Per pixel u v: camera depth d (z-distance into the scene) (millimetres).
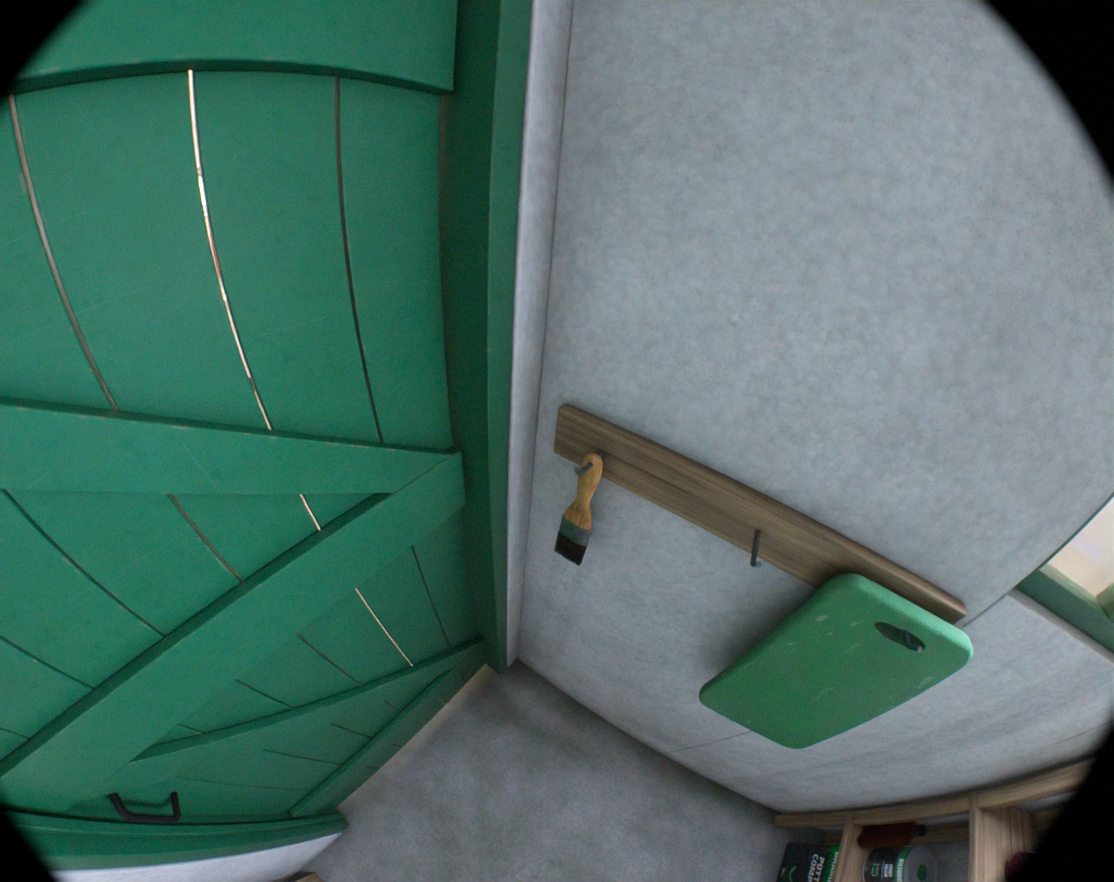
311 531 357
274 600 313
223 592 272
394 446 405
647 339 362
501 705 1108
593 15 183
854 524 287
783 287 246
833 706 309
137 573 183
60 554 118
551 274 394
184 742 232
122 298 124
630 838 709
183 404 193
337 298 274
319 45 119
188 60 69
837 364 243
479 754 949
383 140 222
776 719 384
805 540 317
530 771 912
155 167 101
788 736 378
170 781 213
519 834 727
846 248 192
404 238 298
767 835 634
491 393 422
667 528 472
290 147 168
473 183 277
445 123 253
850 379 240
